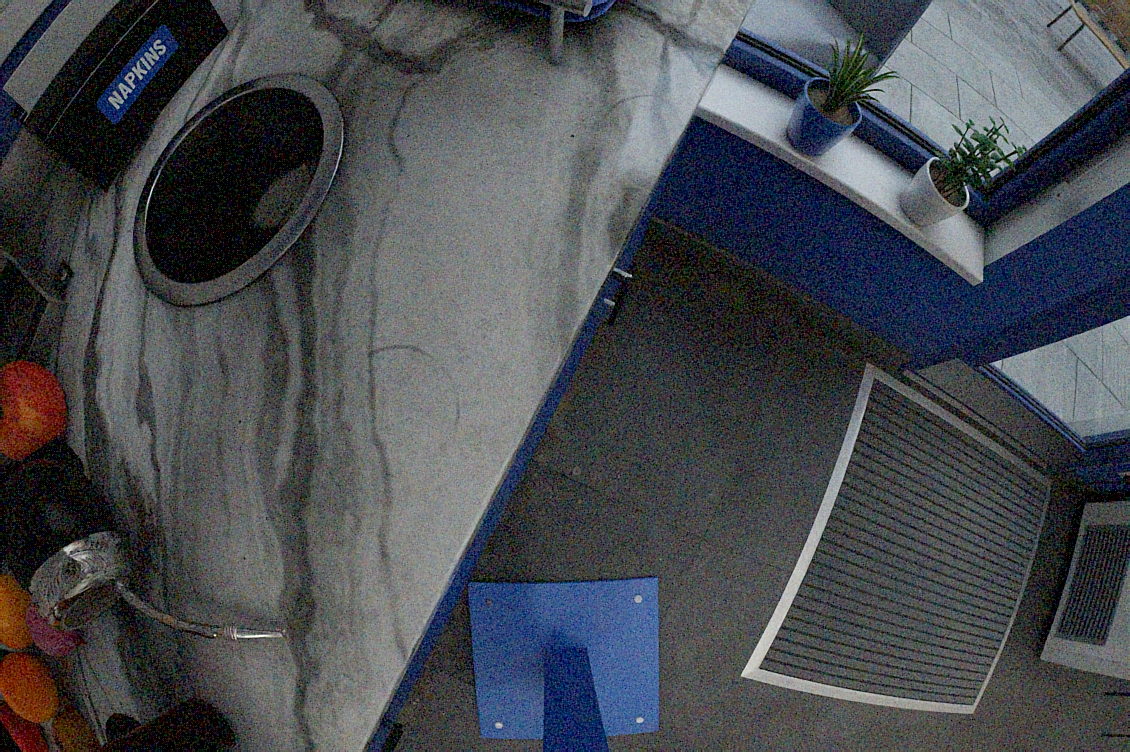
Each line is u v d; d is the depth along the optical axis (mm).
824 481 1122
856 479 1124
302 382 218
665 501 1080
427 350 229
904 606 1032
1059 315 665
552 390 602
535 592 986
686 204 1068
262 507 198
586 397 1131
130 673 149
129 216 232
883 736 910
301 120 303
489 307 238
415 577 199
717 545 1060
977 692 942
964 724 909
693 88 291
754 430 1144
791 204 887
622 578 1023
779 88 751
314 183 246
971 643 998
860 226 831
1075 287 579
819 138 656
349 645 185
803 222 916
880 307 1025
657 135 276
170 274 239
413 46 284
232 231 557
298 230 238
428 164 258
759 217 978
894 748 894
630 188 264
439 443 218
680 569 1038
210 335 219
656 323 1195
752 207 960
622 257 674
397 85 273
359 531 202
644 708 920
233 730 155
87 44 167
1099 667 630
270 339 222
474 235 248
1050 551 1101
